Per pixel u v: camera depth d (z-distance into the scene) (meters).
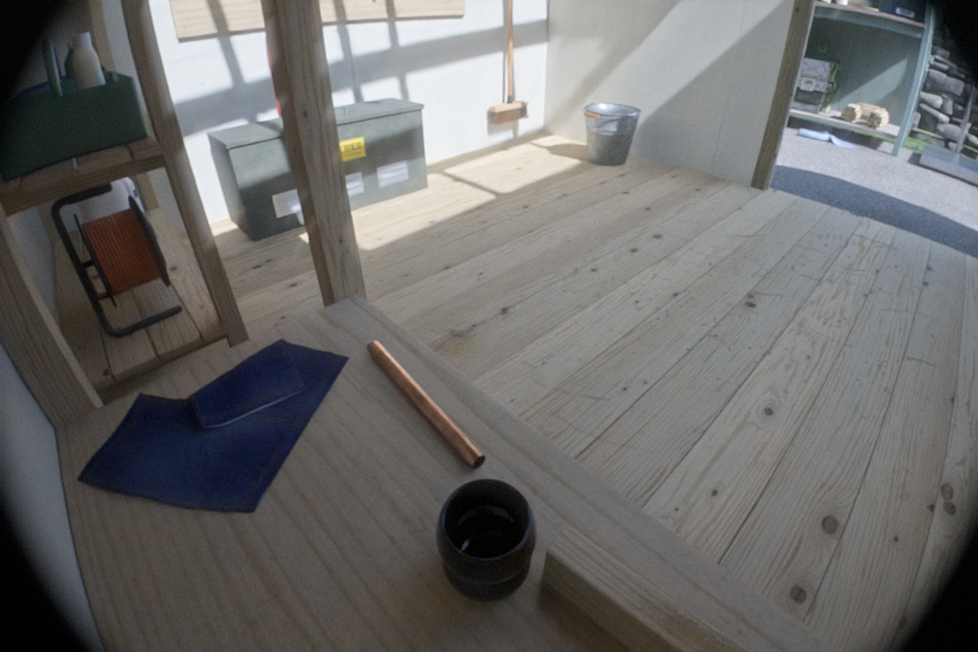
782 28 1.686
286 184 1.557
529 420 0.901
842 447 0.828
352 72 1.853
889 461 0.793
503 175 2.138
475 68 2.273
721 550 0.675
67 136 0.651
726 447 0.841
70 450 0.588
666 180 2.090
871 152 2.734
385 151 1.775
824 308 1.225
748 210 1.807
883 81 2.908
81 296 1.026
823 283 1.338
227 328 0.929
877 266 1.434
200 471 0.572
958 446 0.804
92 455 0.585
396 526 0.522
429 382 0.721
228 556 0.482
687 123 2.147
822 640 0.400
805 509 0.724
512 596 0.457
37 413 0.573
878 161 2.561
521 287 1.314
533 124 2.728
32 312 0.548
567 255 1.476
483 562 0.396
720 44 1.889
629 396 0.955
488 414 0.666
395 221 1.700
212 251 0.847
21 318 0.539
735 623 0.425
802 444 0.839
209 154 1.604
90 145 0.683
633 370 1.022
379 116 1.687
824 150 2.688
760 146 1.944
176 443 0.607
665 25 2.025
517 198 1.892
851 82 3.072
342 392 0.703
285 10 0.631
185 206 0.780
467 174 2.148
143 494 0.536
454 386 0.714
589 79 2.434
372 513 0.535
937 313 1.204
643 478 0.790
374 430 0.641
